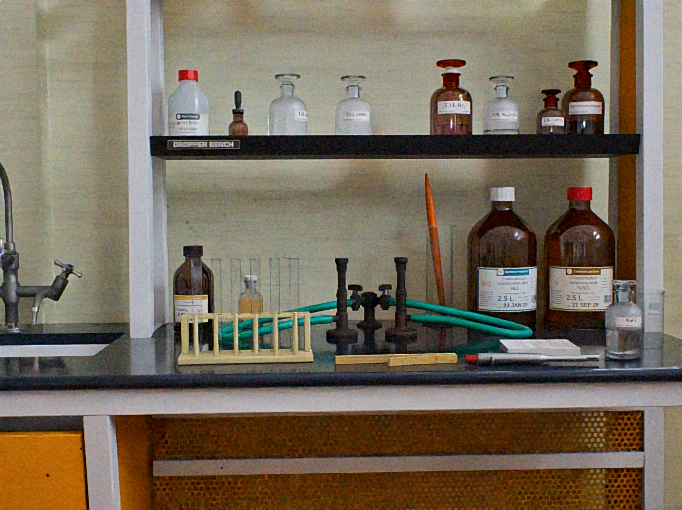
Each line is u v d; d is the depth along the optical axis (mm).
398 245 1863
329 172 1848
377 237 1861
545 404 1276
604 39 1852
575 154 1645
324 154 1608
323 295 1864
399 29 1834
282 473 1599
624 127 1727
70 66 1813
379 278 1866
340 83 1837
